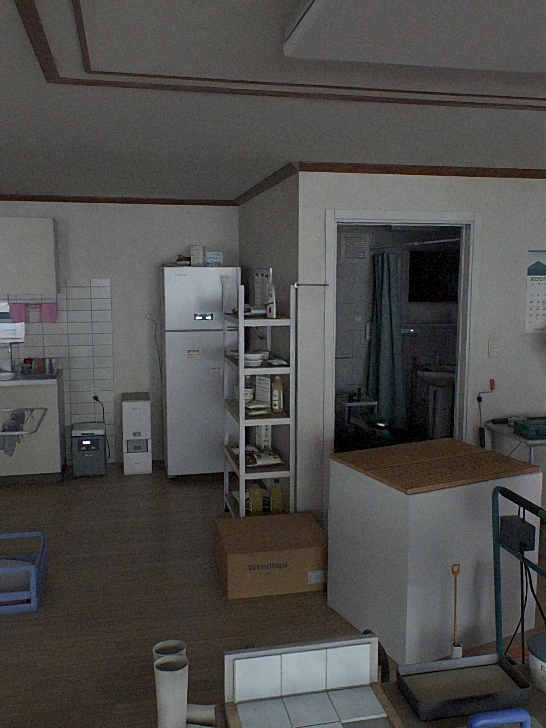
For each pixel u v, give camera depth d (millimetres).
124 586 3637
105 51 1943
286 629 3200
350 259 6203
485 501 2974
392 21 1519
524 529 2369
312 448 4121
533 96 2441
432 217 4086
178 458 5390
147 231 5804
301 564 3553
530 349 4355
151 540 4257
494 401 4346
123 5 1610
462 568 2958
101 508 4834
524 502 2267
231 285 5307
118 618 3303
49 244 5347
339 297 6247
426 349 6499
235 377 5407
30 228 5302
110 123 2877
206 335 5314
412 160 3819
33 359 5604
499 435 4385
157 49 1924
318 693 1508
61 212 5637
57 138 3204
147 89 2342
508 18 1504
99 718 2569
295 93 2371
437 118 2781
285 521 3925
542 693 1553
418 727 1435
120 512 4753
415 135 3124
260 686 1483
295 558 3542
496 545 2491
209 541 4241
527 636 3147
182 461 5401
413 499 2786
